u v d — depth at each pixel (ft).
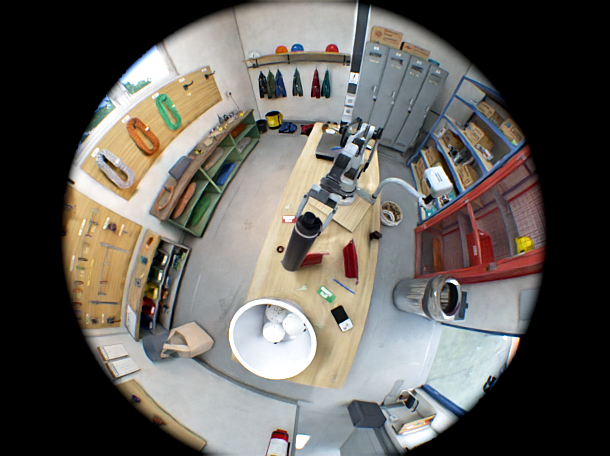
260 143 7.786
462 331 3.352
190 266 5.152
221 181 6.057
